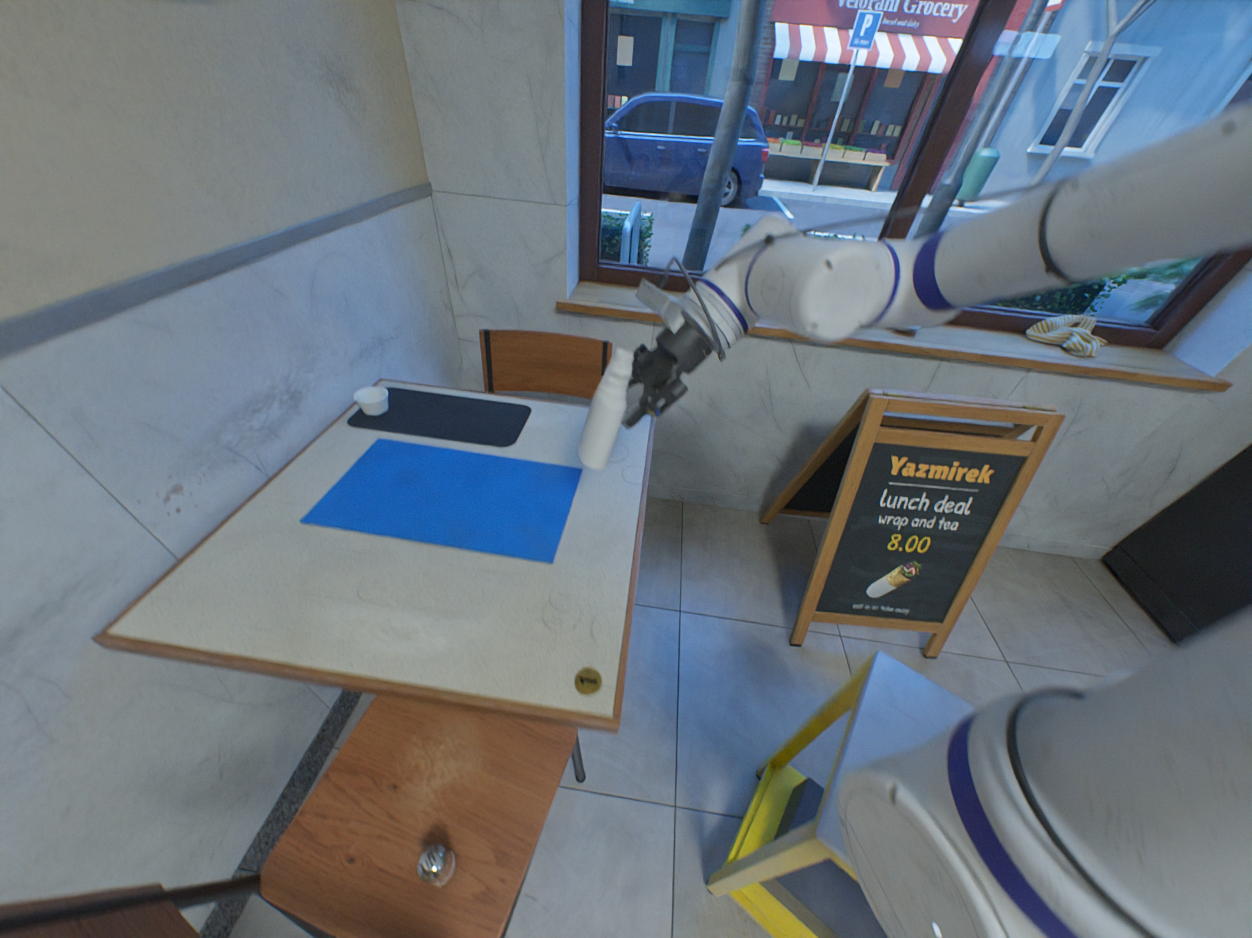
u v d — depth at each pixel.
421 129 1.140
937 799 0.321
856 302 0.459
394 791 0.715
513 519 0.776
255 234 0.735
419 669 0.575
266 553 0.691
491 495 0.817
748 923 0.948
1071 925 0.242
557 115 1.086
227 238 0.690
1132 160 0.308
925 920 0.327
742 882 0.795
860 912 0.793
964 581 1.307
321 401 0.936
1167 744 0.210
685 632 1.450
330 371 0.950
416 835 0.676
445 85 1.074
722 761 1.176
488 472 0.863
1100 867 0.238
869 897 0.384
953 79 1.098
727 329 0.582
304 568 0.676
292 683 0.967
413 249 1.193
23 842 0.544
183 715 0.727
